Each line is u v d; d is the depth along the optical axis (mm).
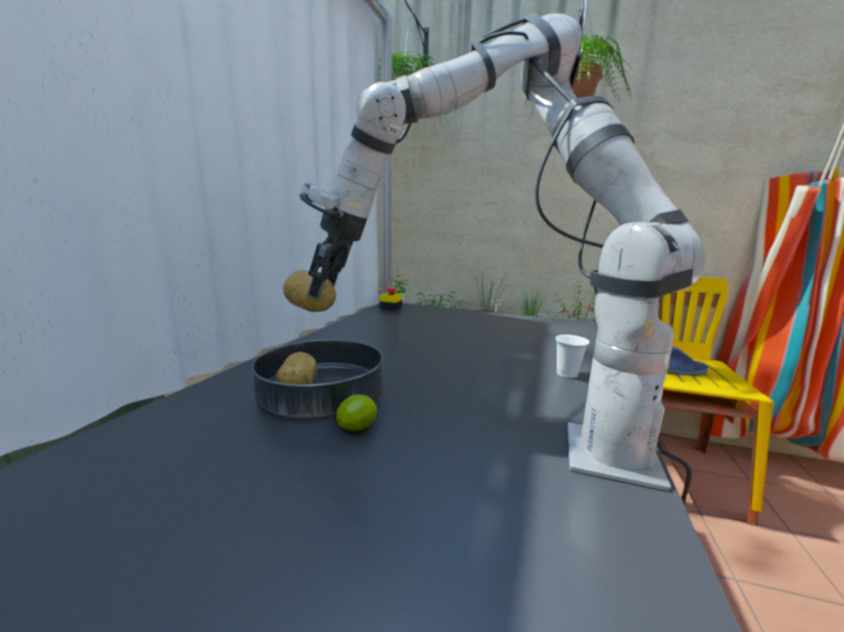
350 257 1286
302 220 1049
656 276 424
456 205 1999
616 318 470
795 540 1298
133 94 590
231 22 760
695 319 1794
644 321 442
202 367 784
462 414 655
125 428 578
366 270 1428
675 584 349
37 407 523
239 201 813
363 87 1259
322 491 458
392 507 436
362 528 404
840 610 1053
